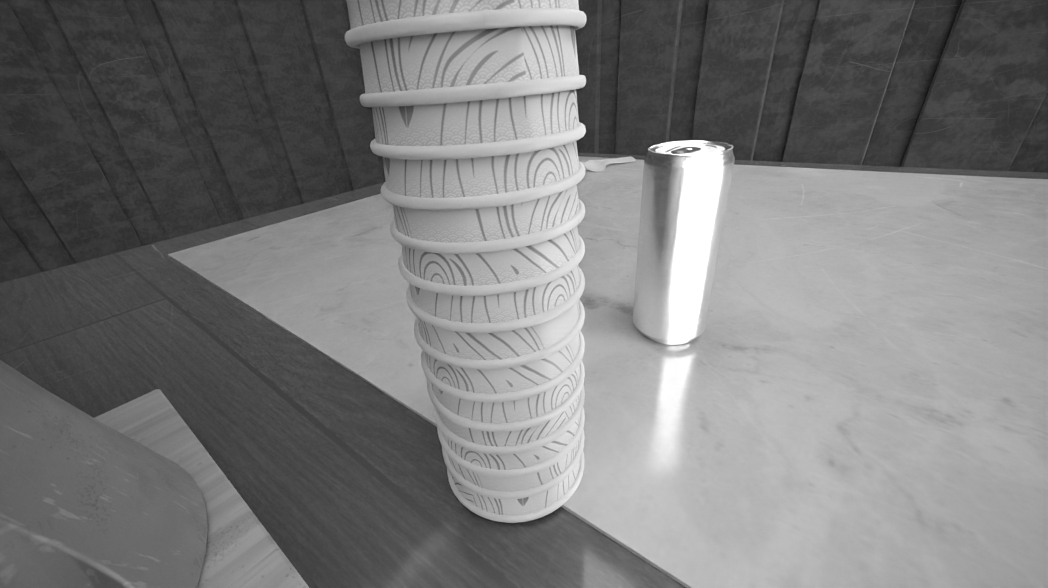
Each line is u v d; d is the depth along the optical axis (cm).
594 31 105.2
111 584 15.8
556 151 13.8
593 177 85.9
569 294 16.8
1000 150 72.7
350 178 157.9
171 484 20.7
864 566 18.2
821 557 18.6
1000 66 69.0
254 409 30.7
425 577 19.4
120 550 16.2
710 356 31.6
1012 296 35.7
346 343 37.1
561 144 13.4
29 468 14.8
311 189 147.4
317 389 32.2
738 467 22.9
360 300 44.4
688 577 18.3
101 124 105.4
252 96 128.7
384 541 21.1
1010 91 69.4
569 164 14.5
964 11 68.9
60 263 105.9
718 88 93.9
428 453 25.8
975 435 23.7
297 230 68.7
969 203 55.7
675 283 30.0
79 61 99.0
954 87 72.8
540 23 11.5
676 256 29.1
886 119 80.9
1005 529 19.2
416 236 14.7
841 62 80.1
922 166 79.2
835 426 24.9
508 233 13.9
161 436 27.3
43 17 94.7
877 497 20.9
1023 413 24.8
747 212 59.6
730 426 25.5
